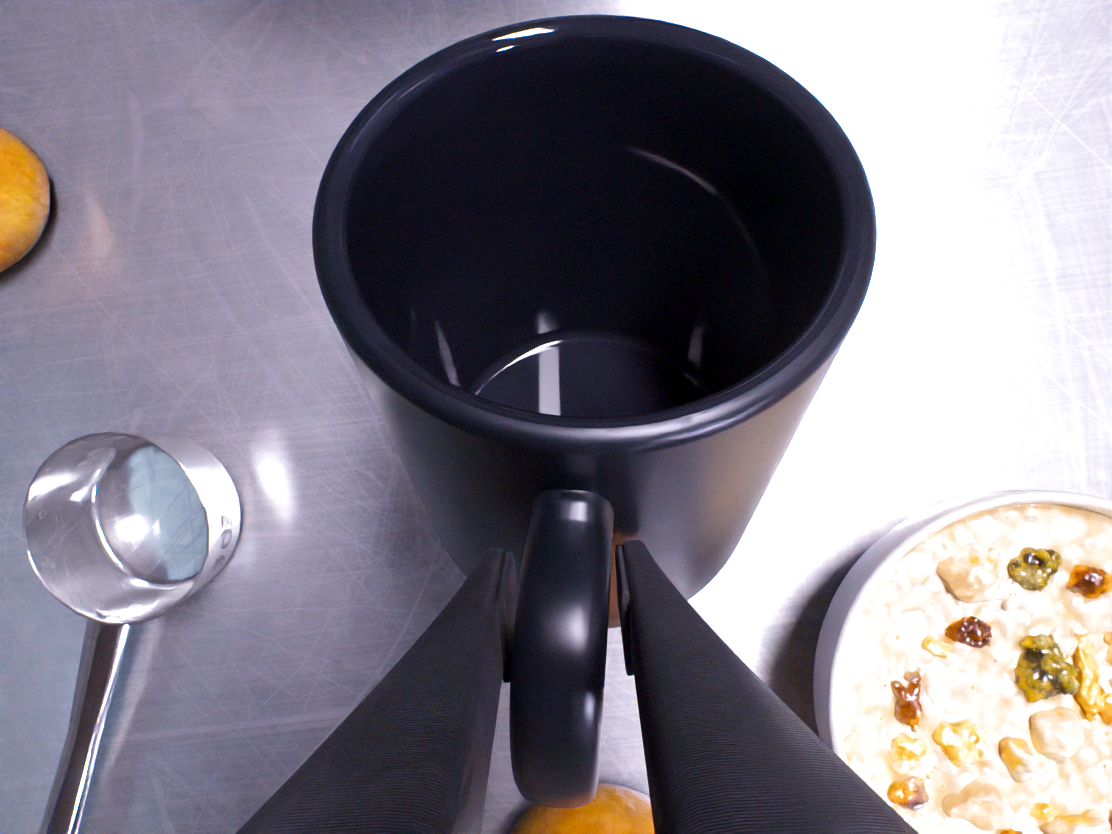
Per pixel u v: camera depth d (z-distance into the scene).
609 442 0.097
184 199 0.323
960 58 0.309
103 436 0.282
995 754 0.239
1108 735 0.237
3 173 0.297
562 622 0.099
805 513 0.297
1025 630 0.242
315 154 0.322
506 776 0.294
